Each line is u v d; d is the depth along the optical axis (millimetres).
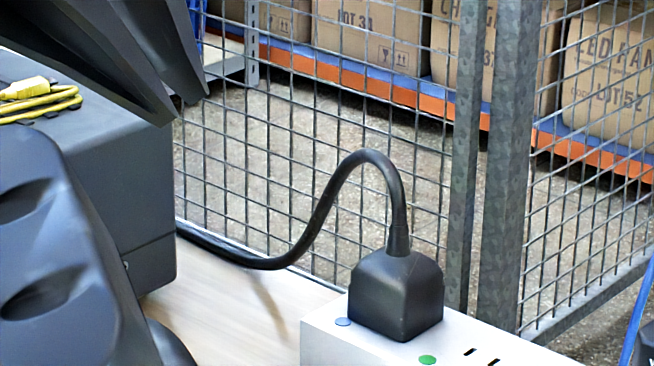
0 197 189
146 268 700
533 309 2546
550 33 3024
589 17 2962
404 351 621
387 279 623
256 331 693
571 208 2932
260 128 3290
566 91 3032
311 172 3070
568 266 2699
